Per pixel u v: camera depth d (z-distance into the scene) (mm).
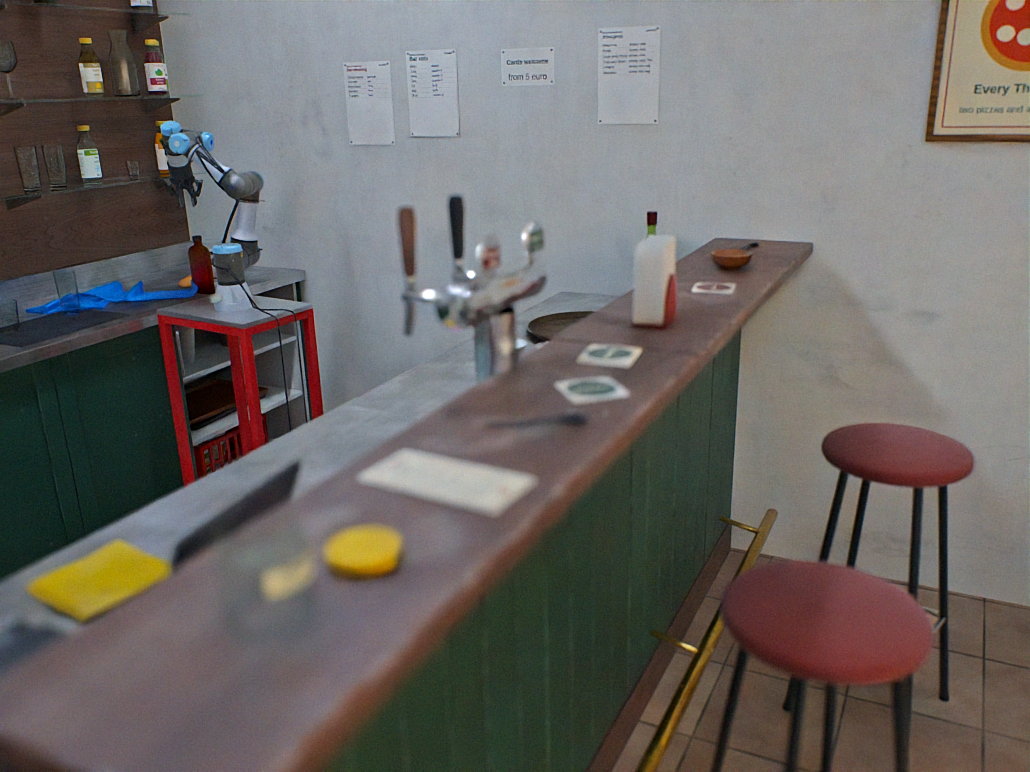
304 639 844
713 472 2841
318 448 1872
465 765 1464
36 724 740
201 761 694
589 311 2837
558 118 3053
